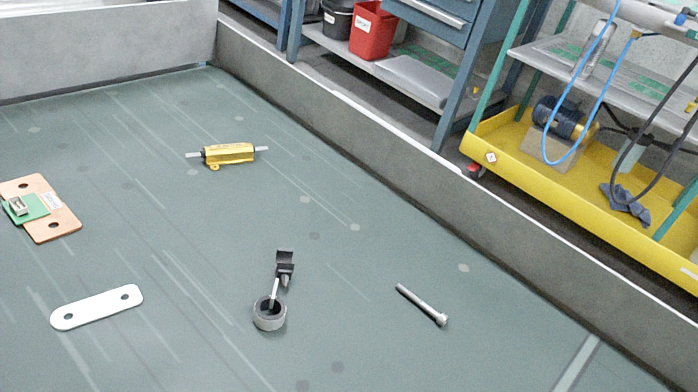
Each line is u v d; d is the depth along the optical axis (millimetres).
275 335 372
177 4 615
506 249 480
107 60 589
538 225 448
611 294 423
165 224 438
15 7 725
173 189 476
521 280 485
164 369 334
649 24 1504
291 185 518
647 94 1724
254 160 539
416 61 2516
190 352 347
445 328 411
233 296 392
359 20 2437
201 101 613
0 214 409
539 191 1928
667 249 1683
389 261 459
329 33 2640
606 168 2245
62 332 340
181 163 510
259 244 442
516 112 2420
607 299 427
